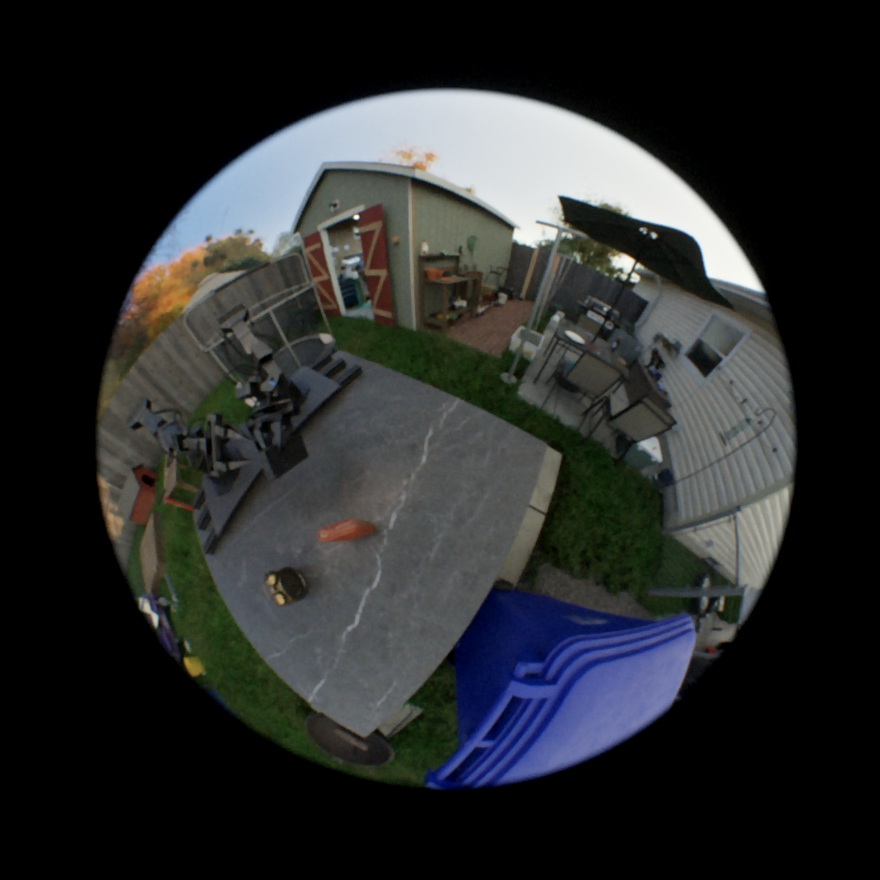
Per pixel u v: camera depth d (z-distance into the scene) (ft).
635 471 4.574
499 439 1.961
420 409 2.120
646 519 3.707
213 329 4.195
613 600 2.609
